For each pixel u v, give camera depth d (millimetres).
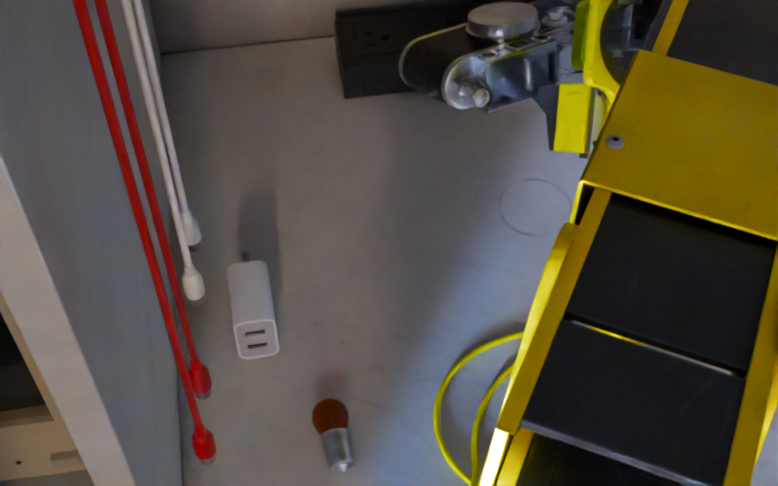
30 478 691
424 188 825
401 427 710
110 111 341
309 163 840
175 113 870
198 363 525
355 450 701
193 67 900
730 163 344
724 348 296
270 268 783
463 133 857
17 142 353
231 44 915
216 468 694
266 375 733
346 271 782
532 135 856
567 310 303
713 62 387
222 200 819
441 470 693
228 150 848
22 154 358
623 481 317
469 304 765
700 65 379
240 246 795
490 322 756
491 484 322
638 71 375
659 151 346
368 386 728
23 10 388
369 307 764
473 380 730
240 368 736
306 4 894
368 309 763
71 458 630
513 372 313
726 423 278
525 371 285
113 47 366
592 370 287
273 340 728
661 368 289
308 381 730
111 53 368
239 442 705
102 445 475
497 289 772
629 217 330
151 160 742
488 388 727
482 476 322
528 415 276
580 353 291
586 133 611
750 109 364
